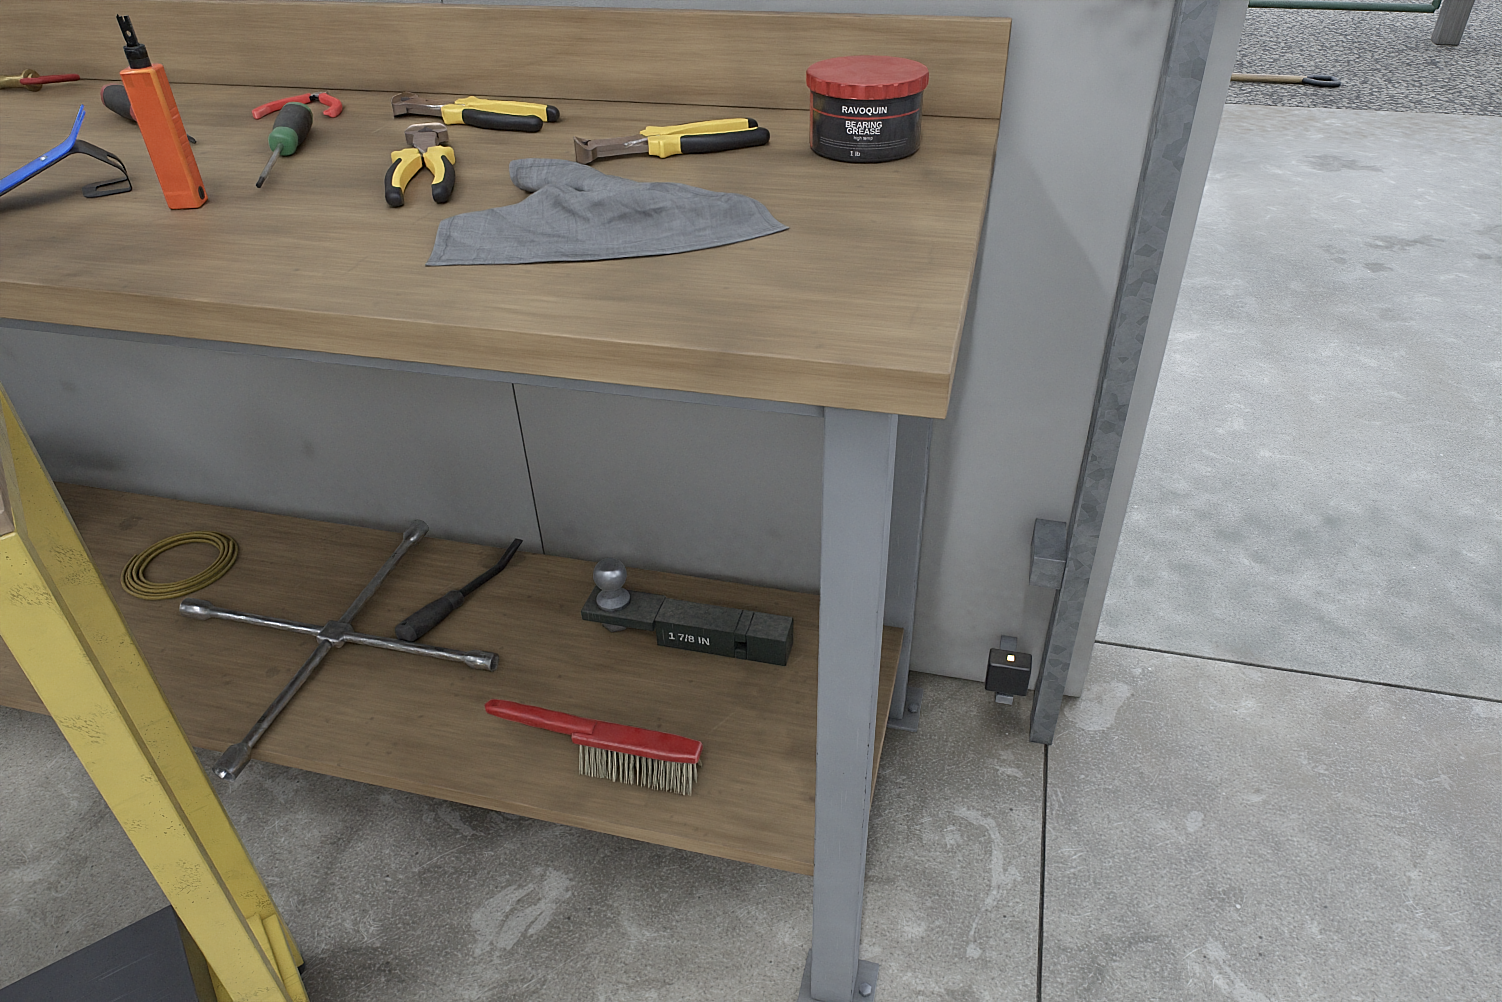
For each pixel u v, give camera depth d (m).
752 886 1.362
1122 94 1.089
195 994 0.998
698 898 1.349
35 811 1.485
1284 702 1.604
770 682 1.391
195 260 0.832
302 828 1.452
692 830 1.200
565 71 1.190
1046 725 1.523
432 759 1.295
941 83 1.096
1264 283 2.870
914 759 1.529
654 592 1.548
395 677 1.414
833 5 1.108
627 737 1.238
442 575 1.592
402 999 1.246
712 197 0.900
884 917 1.321
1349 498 2.037
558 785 1.258
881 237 0.838
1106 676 1.658
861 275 0.777
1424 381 2.407
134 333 0.876
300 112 1.089
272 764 1.548
